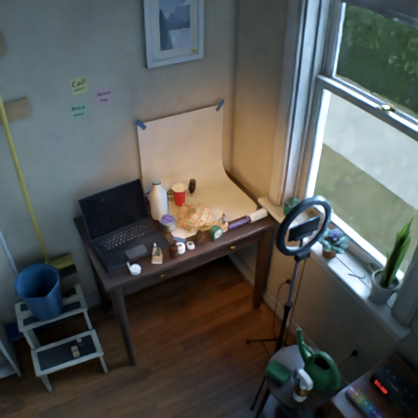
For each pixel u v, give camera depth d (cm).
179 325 250.5
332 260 186.1
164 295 268.8
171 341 241.2
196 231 207.1
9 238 199.7
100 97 184.9
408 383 146.4
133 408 206.5
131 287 190.1
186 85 205.4
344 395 150.8
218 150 238.7
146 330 246.8
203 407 208.5
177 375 223.4
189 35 187.9
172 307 261.3
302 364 168.9
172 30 182.1
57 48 161.5
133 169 217.8
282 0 163.2
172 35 183.6
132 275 183.5
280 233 147.7
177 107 210.2
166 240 199.4
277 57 179.9
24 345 233.1
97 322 249.9
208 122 223.6
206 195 230.2
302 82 173.7
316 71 174.2
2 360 211.4
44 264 201.9
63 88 173.1
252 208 222.0
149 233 203.1
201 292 271.5
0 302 218.1
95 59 173.3
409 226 142.6
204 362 230.5
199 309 260.5
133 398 211.2
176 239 202.2
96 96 183.6
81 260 233.4
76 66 170.5
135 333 244.8
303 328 234.8
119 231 203.8
